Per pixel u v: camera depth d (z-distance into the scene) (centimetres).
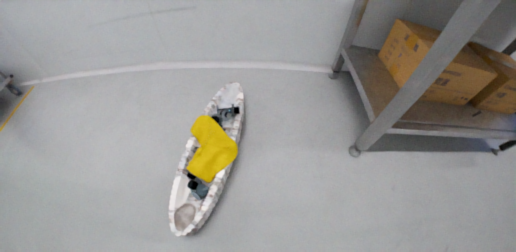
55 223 50.1
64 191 57.8
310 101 81.2
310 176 62.3
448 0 47.9
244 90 85.4
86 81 97.0
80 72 100.7
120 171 63.8
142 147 69.7
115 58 92.9
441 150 64.8
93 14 67.3
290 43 83.4
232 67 95.1
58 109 84.5
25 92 98.7
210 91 85.6
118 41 82.9
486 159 59.8
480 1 15.3
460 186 54.4
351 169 62.9
